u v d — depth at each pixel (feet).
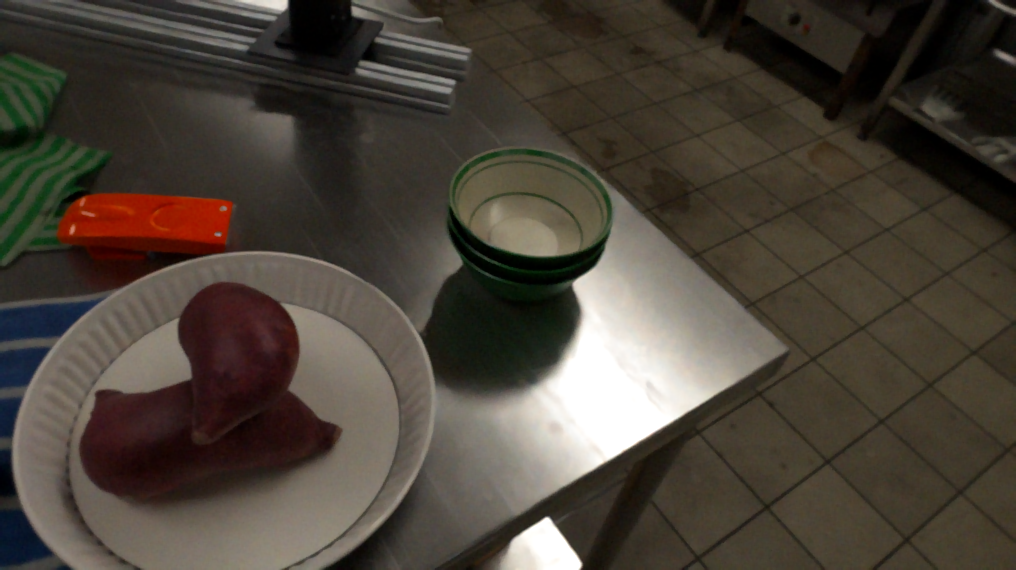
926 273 6.473
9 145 2.379
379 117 2.713
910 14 7.392
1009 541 4.733
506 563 3.650
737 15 8.619
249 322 1.426
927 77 7.816
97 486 1.528
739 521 4.641
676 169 7.156
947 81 7.626
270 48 2.749
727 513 4.671
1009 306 6.285
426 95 2.724
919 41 6.987
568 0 9.456
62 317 1.936
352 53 2.781
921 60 8.434
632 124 7.620
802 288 6.178
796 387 5.436
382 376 1.913
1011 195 7.443
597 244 2.032
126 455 1.464
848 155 7.641
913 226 6.922
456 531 1.650
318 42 2.759
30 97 2.457
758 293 6.082
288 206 2.332
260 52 2.723
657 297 2.218
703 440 5.035
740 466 4.921
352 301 1.997
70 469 1.632
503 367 1.980
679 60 8.661
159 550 1.535
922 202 7.202
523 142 2.694
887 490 4.904
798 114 8.101
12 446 1.675
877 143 7.860
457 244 2.061
